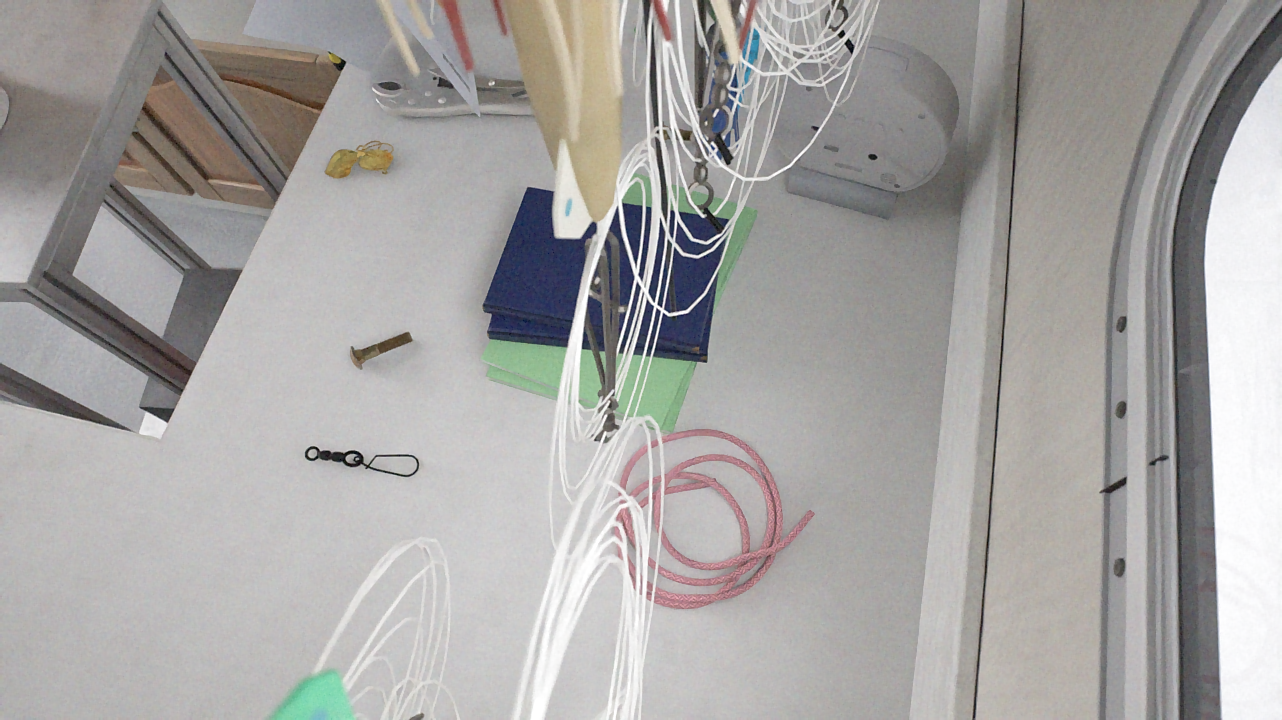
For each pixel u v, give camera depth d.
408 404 0.709
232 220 1.967
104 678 0.633
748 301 0.719
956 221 0.733
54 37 1.027
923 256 0.721
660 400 0.668
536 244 0.718
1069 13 0.554
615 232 0.716
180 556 0.670
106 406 1.782
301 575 0.654
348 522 0.669
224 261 1.917
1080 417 0.402
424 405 0.707
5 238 0.894
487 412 0.698
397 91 0.842
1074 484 0.393
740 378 0.689
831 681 0.583
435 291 0.755
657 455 0.668
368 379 0.723
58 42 1.023
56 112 0.970
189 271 1.606
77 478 0.709
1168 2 0.387
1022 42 0.678
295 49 1.345
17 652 0.649
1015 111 0.649
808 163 0.731
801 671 0.588
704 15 0.386
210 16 1.318
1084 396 0.402
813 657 0.591
